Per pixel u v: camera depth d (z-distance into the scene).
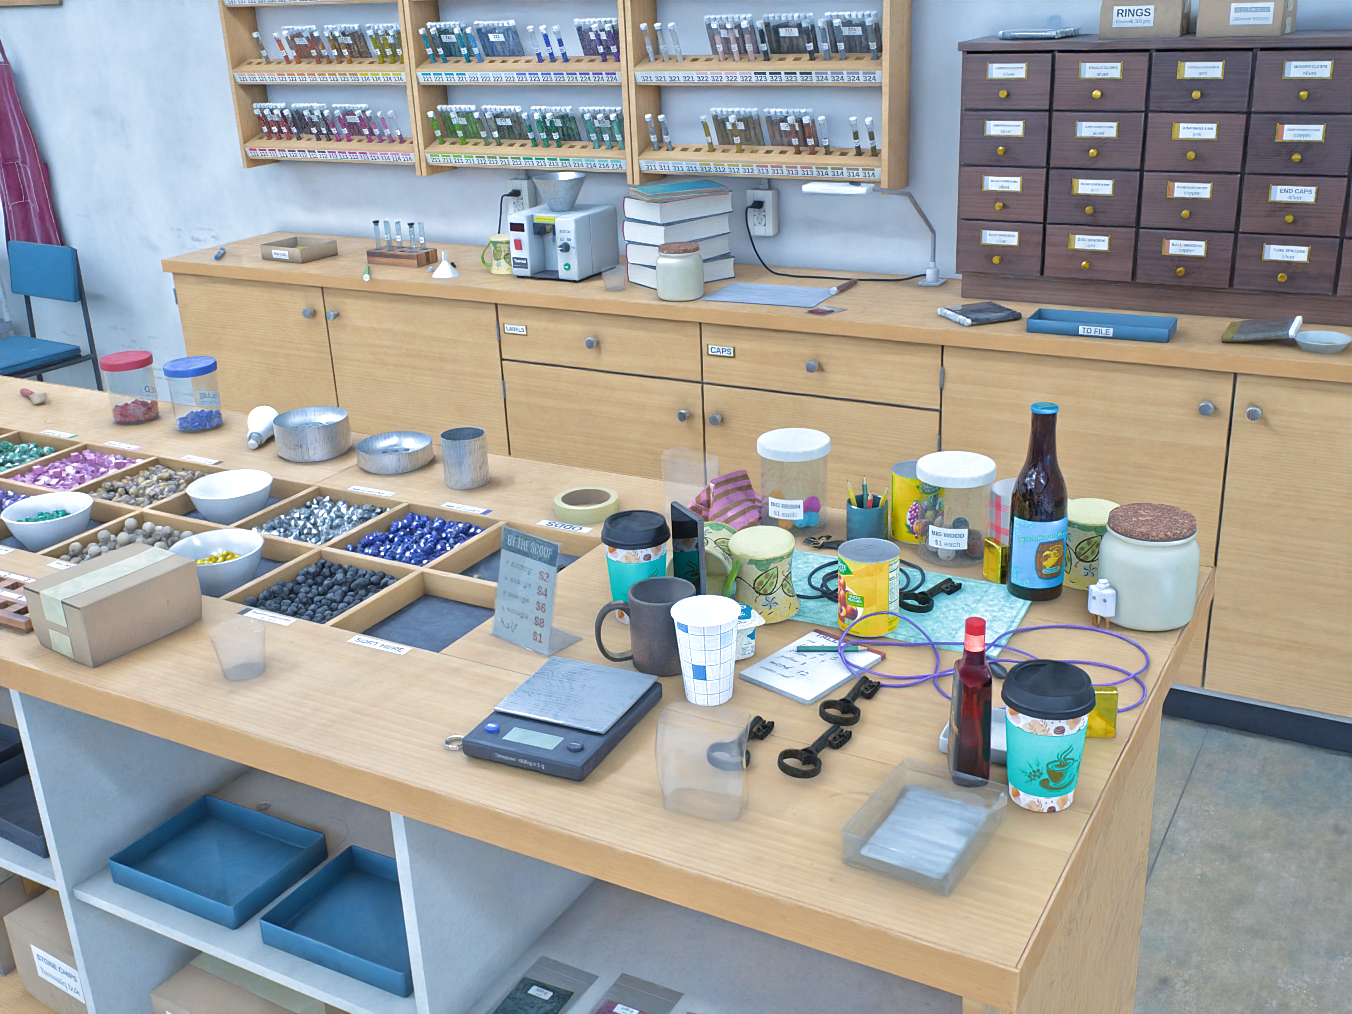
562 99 3.988
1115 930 1.863
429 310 3.883
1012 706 1.340
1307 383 2.801
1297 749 3.105
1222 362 2.854
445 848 1.661
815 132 3.567
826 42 3.432
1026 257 3.257
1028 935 1.204
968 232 3.306
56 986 2.287
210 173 4.805
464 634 1.883
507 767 1.493
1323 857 2.740
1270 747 3.118
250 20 4.432
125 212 5.086
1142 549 1.688
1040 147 3.157
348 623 1.874
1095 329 2.994
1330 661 2.966
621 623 1.807
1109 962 1.857
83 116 5.025
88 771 2.023
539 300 3.662
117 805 2.078
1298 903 2.614
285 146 4.392
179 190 4.909
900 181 3.524
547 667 1.632
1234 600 3.025
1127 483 3.055
